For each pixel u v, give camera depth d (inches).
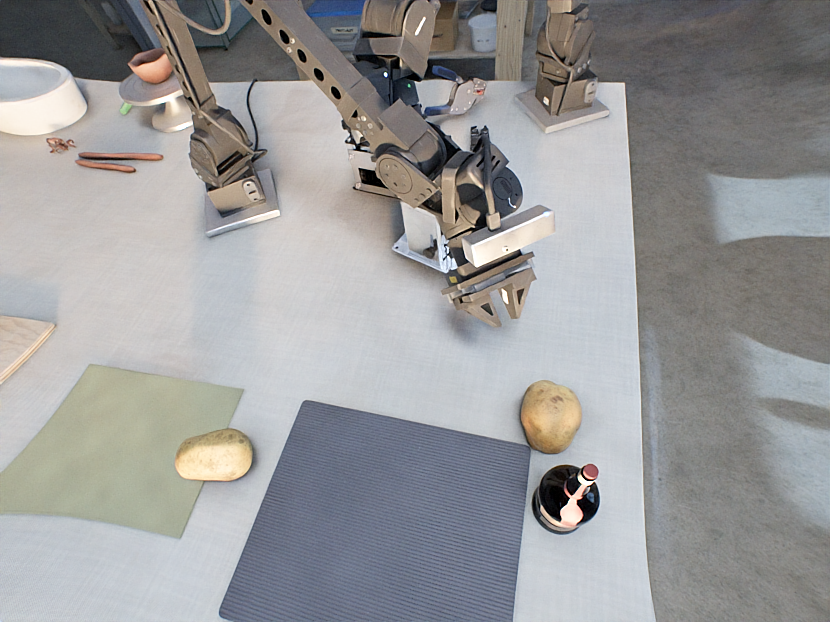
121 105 51.91
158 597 20.83
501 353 25.92
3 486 25.21
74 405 27.64
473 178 17.96
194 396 26.86
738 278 63.07
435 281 29.75
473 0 108.80
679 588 43.65
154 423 26.12
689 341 58.42
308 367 27.12
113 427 26.33
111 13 141.08
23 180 44.30
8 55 143.90
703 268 64.86
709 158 78.33
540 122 37.68
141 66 42.18
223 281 32.41
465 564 19.77
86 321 31.96
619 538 19.68
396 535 20.86
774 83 87.29
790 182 72.34
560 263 29.22
